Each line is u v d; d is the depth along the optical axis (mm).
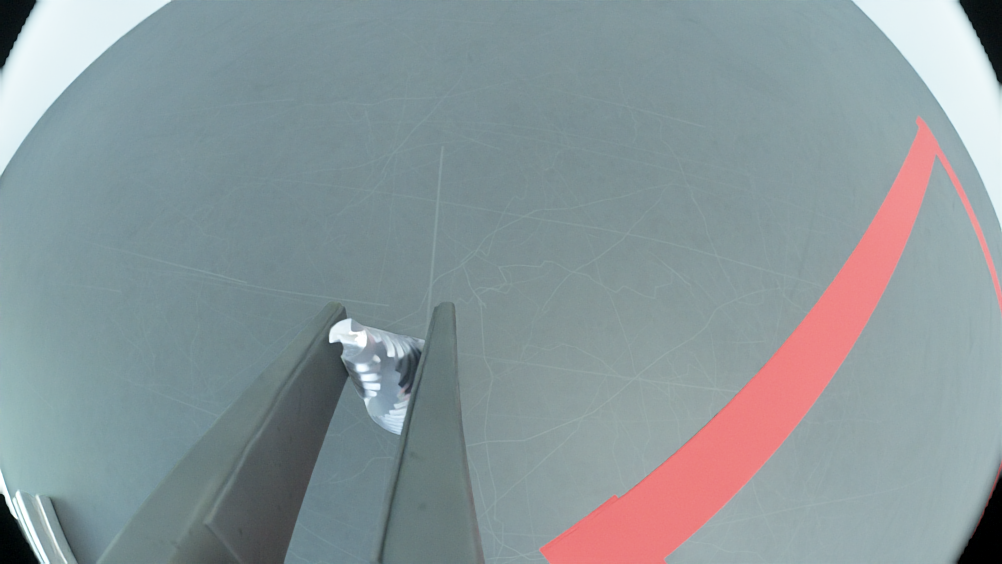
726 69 237
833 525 137
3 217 164
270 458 58
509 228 181
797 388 162
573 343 166
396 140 195
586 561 135
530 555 135
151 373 146
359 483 141
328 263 171
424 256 175
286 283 167
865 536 132
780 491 145
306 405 74
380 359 73
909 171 234
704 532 139
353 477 142
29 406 122
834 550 131
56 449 119
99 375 141
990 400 159
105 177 181
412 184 186
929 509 131
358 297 167
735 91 229
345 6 237
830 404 160
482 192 187
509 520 140
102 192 177
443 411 63
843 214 203
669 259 181
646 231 185
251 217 176
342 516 136
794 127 225
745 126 218
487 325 166
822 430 156
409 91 207
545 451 150
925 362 171
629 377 162
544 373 161
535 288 173
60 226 167
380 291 168
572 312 170
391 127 197
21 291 147
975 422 153
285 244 173
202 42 226
